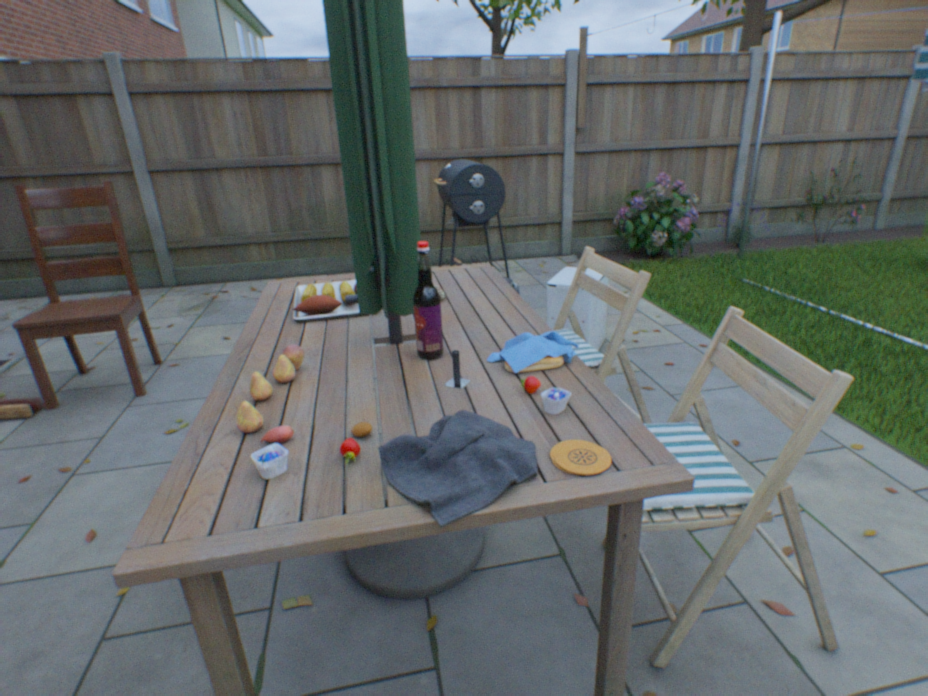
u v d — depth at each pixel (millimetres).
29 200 2828
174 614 1600
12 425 2665
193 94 4454
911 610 1540
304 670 1423
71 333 2710
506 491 905
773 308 3901
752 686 1349
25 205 2818
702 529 1860
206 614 913
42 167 4392
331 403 1209
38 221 4555
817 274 4484
